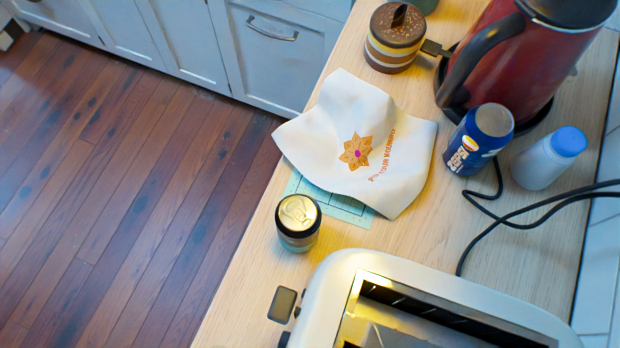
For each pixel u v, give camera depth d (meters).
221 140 1.675
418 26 0.651
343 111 0.648
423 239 0.606
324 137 0.646
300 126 0.641
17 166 1.636
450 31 0.741
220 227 1.547
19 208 1.574
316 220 0.515
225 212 1.567
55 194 1.594
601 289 0.529
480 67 0.583
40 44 1.846
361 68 0.713
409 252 0.600
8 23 1.781
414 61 0.718
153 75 1.787
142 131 1.690
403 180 0.599
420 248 0.602
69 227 1.547
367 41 0.685
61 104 1.736
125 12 1.410
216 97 1.747
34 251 1.515
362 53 0.724
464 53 0.505
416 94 0.695
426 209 0.623
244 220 1.556
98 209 1.572
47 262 1.501
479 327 0.412
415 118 0.676
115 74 1.789
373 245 0.603
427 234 0.609
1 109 1.728
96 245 1.523
